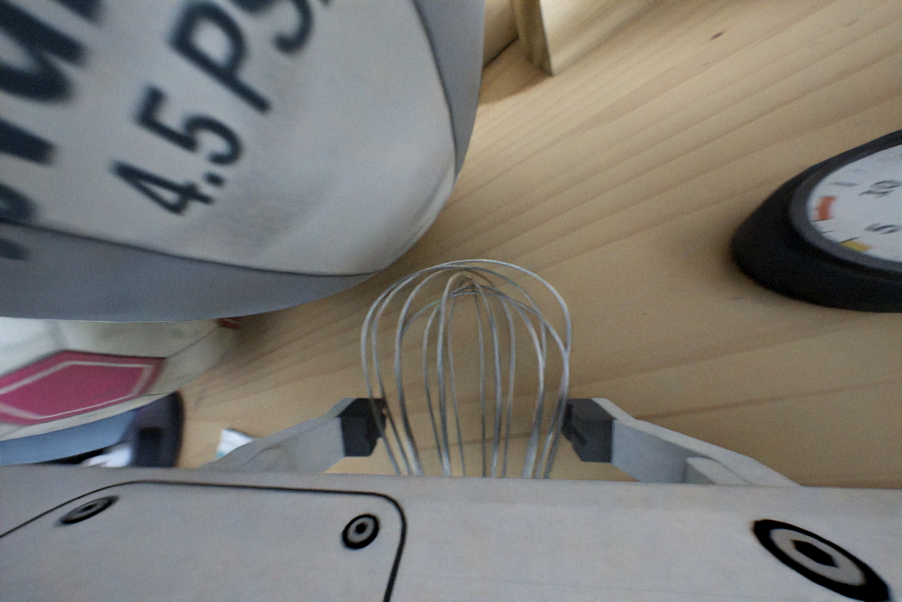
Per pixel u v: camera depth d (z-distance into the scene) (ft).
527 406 0.345
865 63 0.259
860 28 0.268
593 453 0.230
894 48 0.251
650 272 0.310
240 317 0.753
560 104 0.447
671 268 0.300
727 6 0.343
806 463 0.215
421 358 0.464
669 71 0.361
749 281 0.262
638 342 0.298
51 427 0.473
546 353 0.350
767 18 0.315
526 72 0.512
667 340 0.285
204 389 0.997
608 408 0.245
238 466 0.172
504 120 0.510
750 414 0.239
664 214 0.318
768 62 0.302
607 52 0.424
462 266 0.309
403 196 0.202
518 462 0.333
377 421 0.243
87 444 2.087
